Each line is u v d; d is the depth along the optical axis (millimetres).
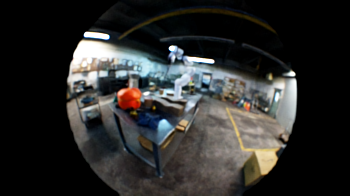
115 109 593
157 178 613
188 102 1182
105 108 1838
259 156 517
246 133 1691
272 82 3310
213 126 2077
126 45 3894
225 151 1164
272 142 987
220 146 1314
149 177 597
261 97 4487
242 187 326
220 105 4229
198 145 1350
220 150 1204
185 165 895
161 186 505
